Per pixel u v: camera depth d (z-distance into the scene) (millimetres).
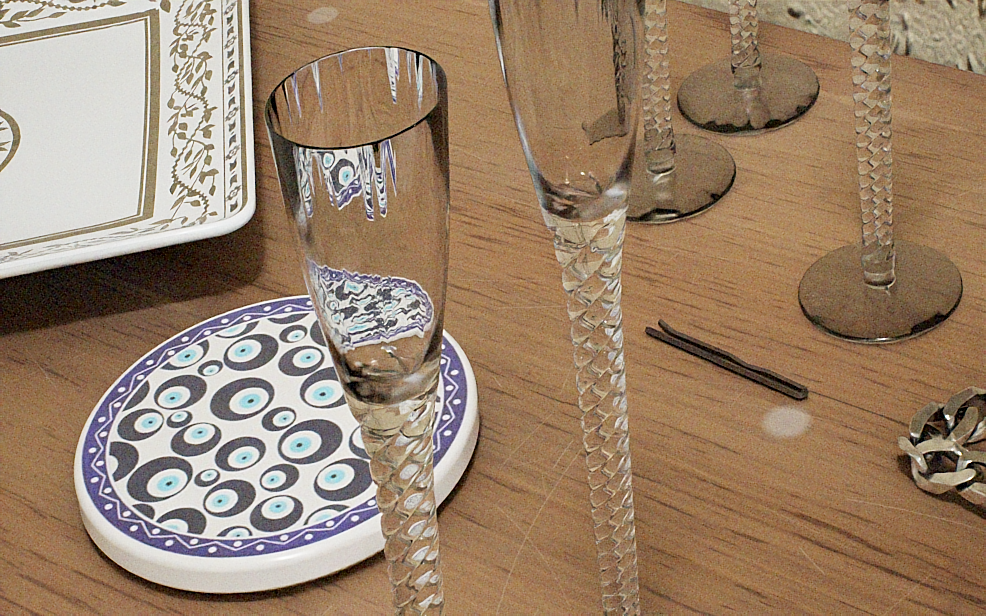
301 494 587
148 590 583
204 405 622
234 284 683
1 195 721
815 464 586
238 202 676
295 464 597
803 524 569
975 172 676
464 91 752
